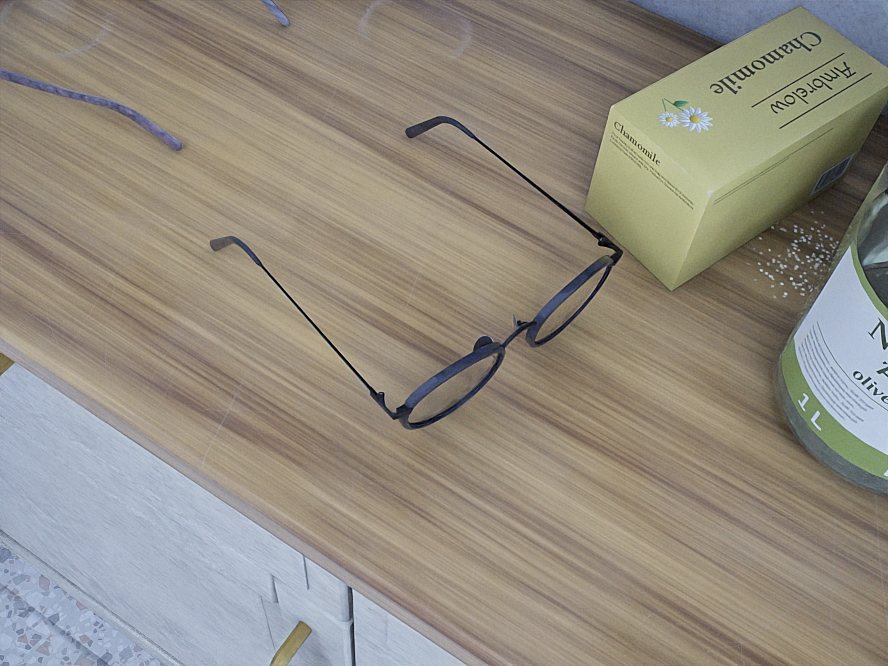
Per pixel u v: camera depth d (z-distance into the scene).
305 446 0.428
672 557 0.411
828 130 0.465
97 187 0.500
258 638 0.744
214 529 0.582
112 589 0.972
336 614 0.562
